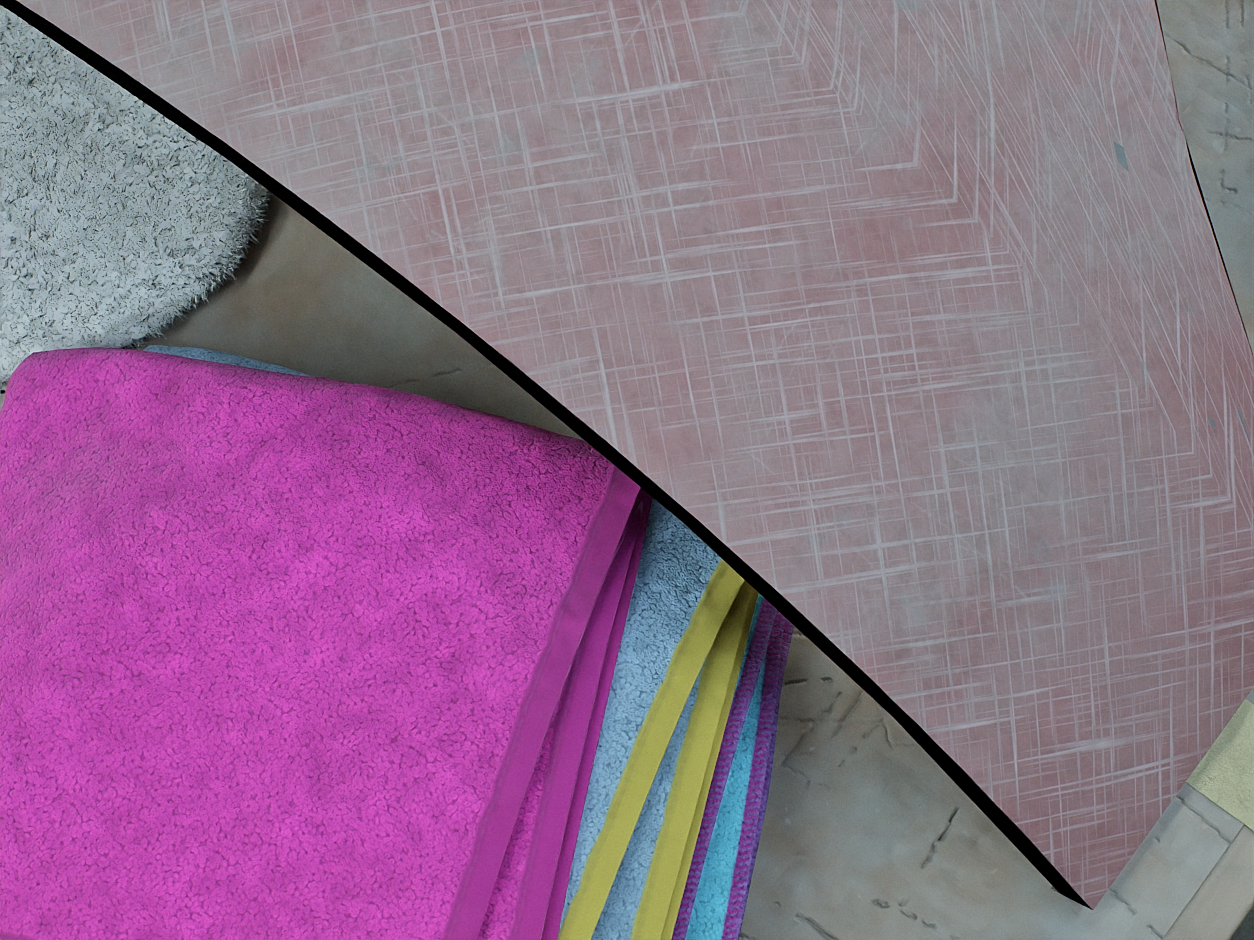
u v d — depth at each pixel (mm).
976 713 688
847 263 673
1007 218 684
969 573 684
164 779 689
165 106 679
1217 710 723
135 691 695
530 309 663
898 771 731
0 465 738
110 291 757
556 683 692
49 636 701
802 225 672
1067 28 687
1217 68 787
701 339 667
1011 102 684
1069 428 690
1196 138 781
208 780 688
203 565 703
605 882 686
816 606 673
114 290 757
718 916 697
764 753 711
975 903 721
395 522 704
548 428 760
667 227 667
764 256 670
